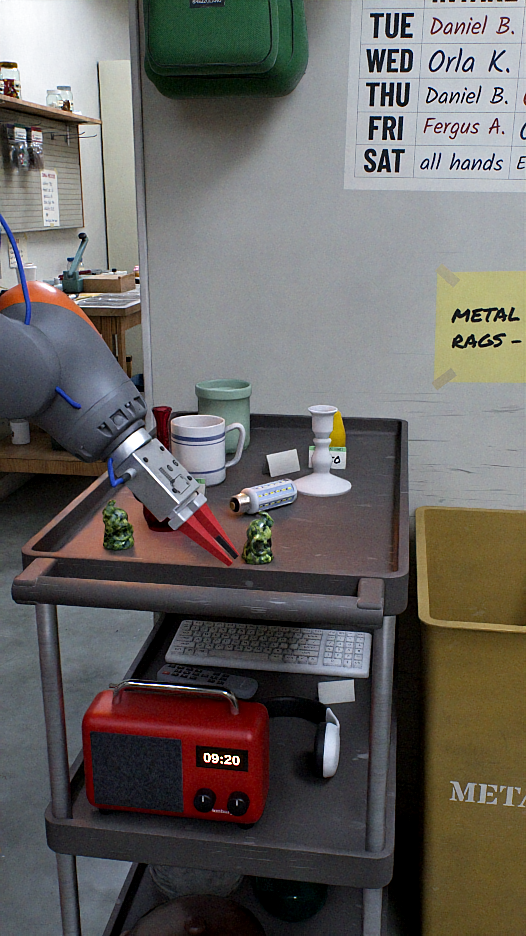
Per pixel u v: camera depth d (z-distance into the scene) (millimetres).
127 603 930
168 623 1693
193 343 1681
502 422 1635
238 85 1413
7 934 1624
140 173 1591
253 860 1087
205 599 917
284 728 1367
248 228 1602
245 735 1095
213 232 1614
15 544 3463
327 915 1483
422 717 1457
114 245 5202
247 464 1451
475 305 1580
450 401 1638
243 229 1604
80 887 1736
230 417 1494
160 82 1432
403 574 957
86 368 912
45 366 871
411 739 1860
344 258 1592
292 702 1389
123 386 934
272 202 1583
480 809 1310
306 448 1545
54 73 4354
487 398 1626
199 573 983
